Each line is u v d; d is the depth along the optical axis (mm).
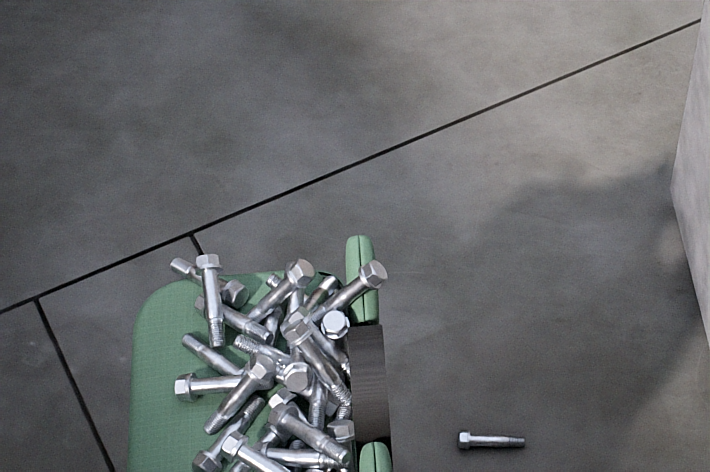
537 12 2066
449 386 1690
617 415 1671
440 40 2028
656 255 1811
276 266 1787
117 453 1627
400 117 1940
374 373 1038
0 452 1624
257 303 1163
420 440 1646
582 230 1832
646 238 1827
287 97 1957
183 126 1921
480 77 1987
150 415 1100
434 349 1720
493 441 1630
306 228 1824
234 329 1146
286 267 1141
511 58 2010
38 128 1914
